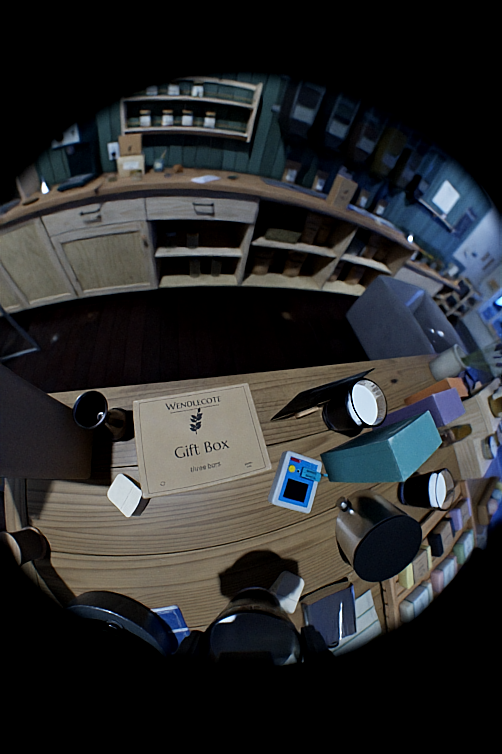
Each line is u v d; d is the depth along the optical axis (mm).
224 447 241
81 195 625
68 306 1291
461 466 358
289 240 1356
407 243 1279
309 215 1257
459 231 1497
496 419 303
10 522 147
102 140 609
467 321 3151
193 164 961
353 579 218
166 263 1557
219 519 249
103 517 211
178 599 174
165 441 230
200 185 798
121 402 299
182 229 1413
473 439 334
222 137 821
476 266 2145
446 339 1047
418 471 341
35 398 143
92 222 801
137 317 1372
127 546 199
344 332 1752
